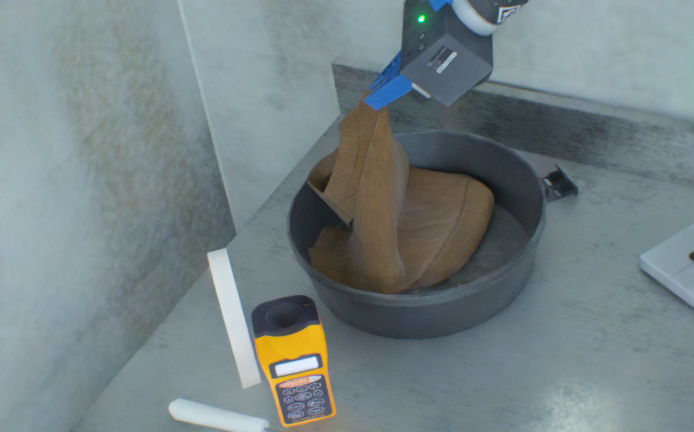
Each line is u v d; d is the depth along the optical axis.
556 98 1.446
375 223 1.302
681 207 1.387
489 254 1.367
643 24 1.340
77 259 1.610
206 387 1.278
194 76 1.754
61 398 1.640
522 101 1.457
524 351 1.253
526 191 1.371
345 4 1.538
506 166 1.396
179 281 1.832
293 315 1.156
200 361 1.308
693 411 1.159
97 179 1.612
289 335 1.128
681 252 1.303
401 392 1.235
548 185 1.439
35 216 1.519
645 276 1.310
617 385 1.199
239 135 1.797
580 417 1.176
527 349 1.255
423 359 1.265
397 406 1.221
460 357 1.260
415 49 1.191
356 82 1.573
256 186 1.851
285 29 1.617
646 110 1.411
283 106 1.712
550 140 1.473
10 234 1.486
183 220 1.807
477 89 1.483
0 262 1.480
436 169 1.454
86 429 1.254
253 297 1.374
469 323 1.278
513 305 1.306
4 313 1.505
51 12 1.464
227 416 1.196
